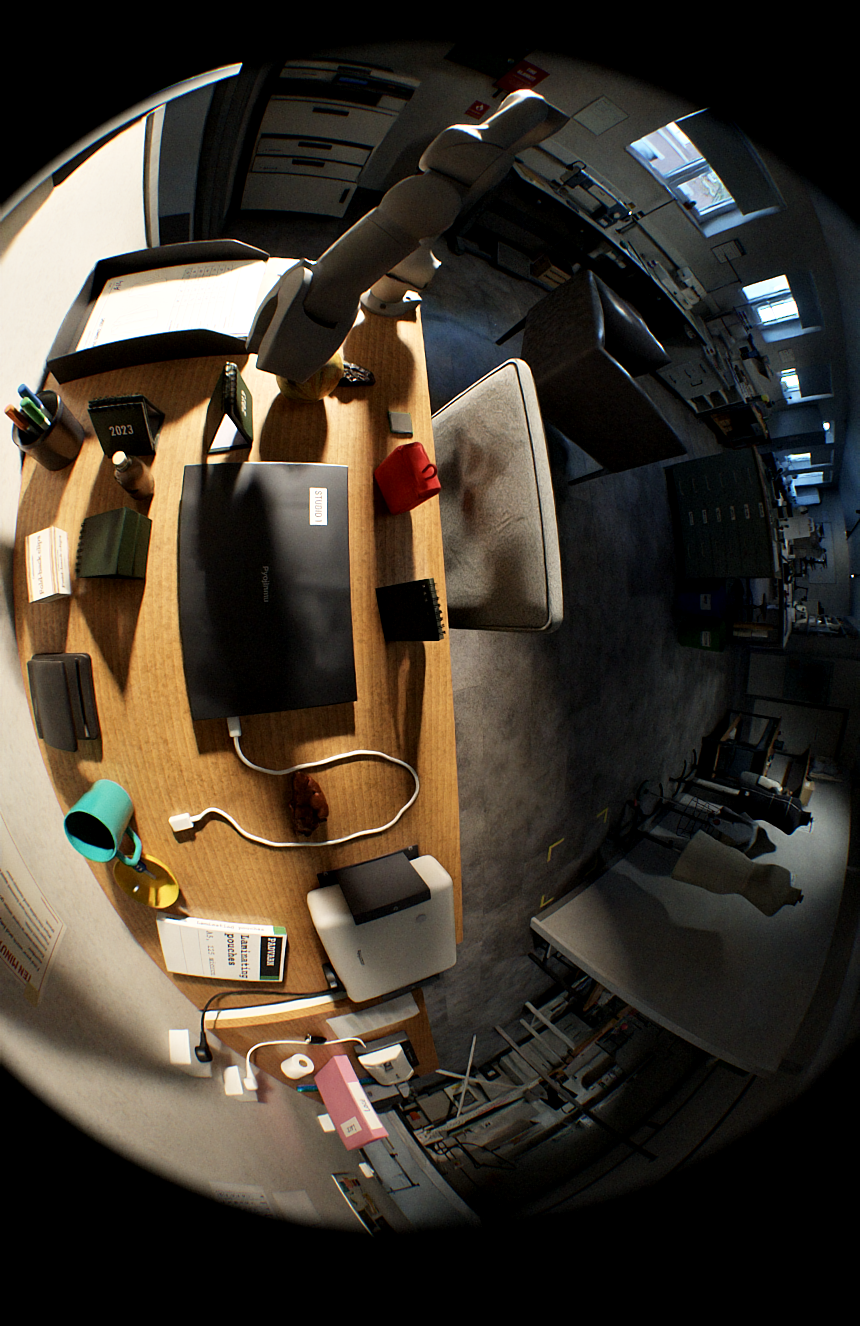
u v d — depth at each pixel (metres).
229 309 0.313
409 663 0.516
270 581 0.397
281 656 0.409
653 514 2.191
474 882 1.588
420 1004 0.538
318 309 0.228
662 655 2.324
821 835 1.336
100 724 0.314
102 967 0.180
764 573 1.683
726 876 1.305
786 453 3.794
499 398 0.434
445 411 0.549
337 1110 0.267
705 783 2.962
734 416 3.331
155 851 0.343
